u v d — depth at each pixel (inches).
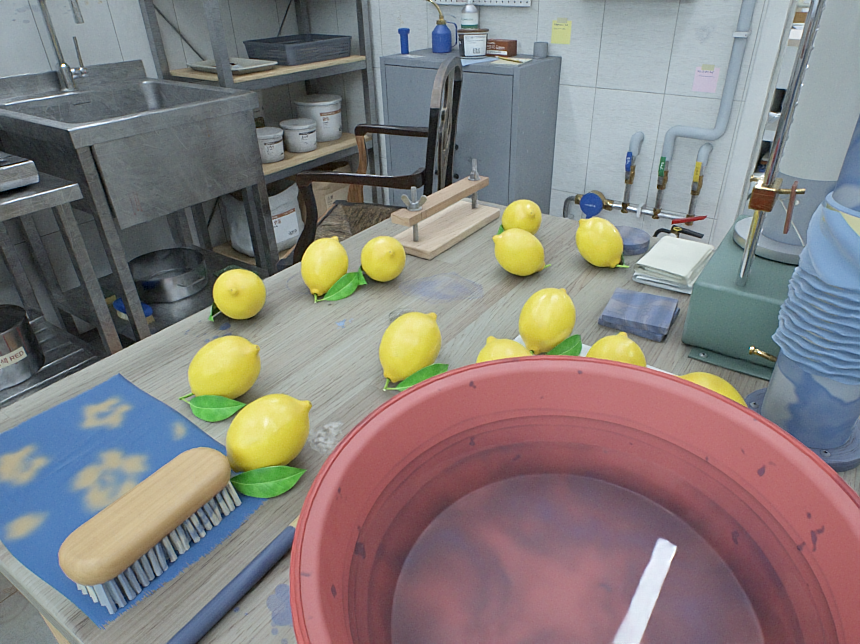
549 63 82.49
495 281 33.20
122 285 67.67
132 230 90.94
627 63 80.69
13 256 75.55
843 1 22.72
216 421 23.15
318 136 104.15
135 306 69.67
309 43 91.70
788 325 19.79
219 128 71.68
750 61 72.77
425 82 84.70
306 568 12.33
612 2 78.39
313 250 31.04
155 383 25.33
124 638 15.66
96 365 26.53
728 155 78.80
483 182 40.34
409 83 86.27
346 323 29.44
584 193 92.63
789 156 26.18
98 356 73.33
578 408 18.67
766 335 24.95
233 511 19.27
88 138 59.43
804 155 25.60
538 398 18.67
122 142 62.56
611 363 18.41
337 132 105.66
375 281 33.36
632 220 90.17
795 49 97.90
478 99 81.23
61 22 75.48
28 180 58.11
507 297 31.58
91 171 61.36
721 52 74.02
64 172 65.82
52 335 76.18
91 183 61.69
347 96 110.34
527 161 85.31
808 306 19.02
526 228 36.34
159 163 66.60
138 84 81.73
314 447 21.84
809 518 14.32
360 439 15.71
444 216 40.20
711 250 34.09
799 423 20.65
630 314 28.50
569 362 18.61
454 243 37.45
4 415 23.60
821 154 25.21
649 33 77.57
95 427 22.90
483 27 89.78
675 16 75.07
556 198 95.67
